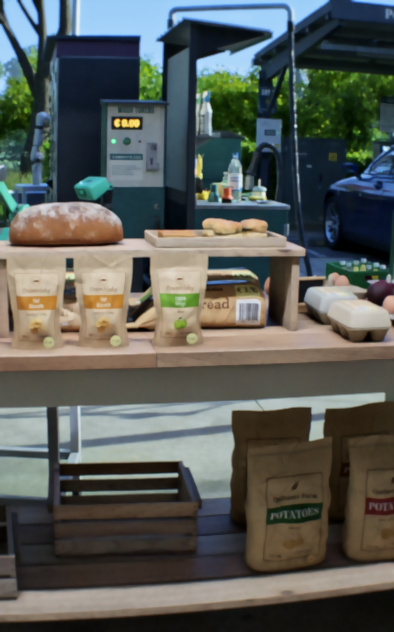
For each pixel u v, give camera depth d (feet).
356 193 31.472
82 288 5.646
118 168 16.622
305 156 41.587
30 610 6.026
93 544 6.909
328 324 6.592
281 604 7.397
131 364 5.616
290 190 41.761
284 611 7.272
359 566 6.823
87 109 19.943
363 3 30.721
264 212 17.128
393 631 6.878
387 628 6.933
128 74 19.972
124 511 6.891
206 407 13.302
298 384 6.052
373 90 79.852
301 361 5.848
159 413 12.955
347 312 6.029
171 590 6.427
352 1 30.626
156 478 7.894
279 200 20.788
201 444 11.630
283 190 41.809
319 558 6.827
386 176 29.417
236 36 16.398
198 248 6.089
